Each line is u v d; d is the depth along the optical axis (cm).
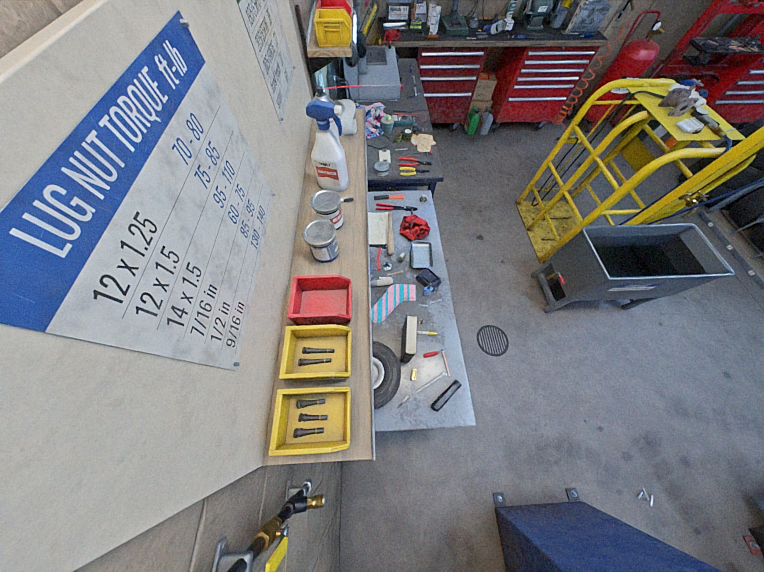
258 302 46.1
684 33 267.4
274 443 40.4
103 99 20.2
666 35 268.3
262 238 48.5
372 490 145.2
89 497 18.4
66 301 17.3
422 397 90.4
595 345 186.2
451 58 235.3
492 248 226.5
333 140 64.0
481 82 275.9
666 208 147.9
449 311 106.0
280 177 59.8
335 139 64.6
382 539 135.5
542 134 307.6
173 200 27.0
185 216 28.7
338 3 96.5
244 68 44.1
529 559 108.7
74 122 18.3
